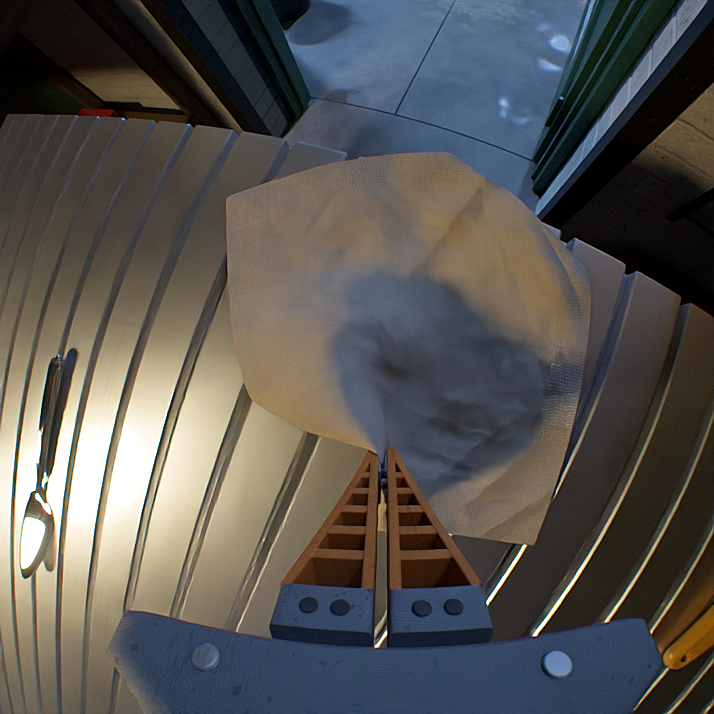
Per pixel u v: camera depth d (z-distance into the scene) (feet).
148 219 0.765
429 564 0.259
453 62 3.503
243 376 0.657
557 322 0.586
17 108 2.736
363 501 0.364
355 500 0.364
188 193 0.746
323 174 0.682
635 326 0.563
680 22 0.838
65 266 0.823
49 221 0.864
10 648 0.908
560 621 0.556
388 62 3.651
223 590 0.693
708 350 0.525
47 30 1.933
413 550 0.268
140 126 0.797
